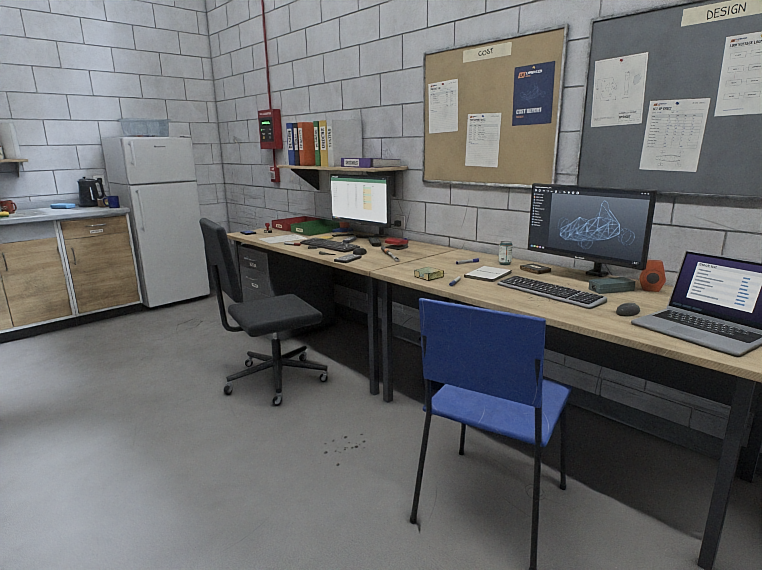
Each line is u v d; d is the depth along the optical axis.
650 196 1.836
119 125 4.228
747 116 1.772
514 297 1.962
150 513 1.838
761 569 1.553
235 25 4.234
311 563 1.605
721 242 1.923
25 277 3.486
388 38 2.973
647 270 1.994
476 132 2.632
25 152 3.812
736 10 1.733
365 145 3.321
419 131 2.944
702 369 1.996
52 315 3.649
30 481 2.028
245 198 4.732
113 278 3.892
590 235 2.050
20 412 2.567
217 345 3.394
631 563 1.583
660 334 1.561
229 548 1.671
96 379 2.922
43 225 3.500
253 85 4.207
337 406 2.571
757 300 1.533
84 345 3.435
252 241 3.244
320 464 2.104
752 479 1.947
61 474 2.069
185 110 4.586
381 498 1.895
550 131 2.328
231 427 2.395
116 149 3.869
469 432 2.318
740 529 1.714
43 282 3.568
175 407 2.589
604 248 2.013
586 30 2.129
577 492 1.909
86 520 1.809
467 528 1.740
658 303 1.859
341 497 1.904
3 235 3.351
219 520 1.798
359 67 3.211
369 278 2.496
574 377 2.519
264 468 2.084
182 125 4.594
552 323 1.719
